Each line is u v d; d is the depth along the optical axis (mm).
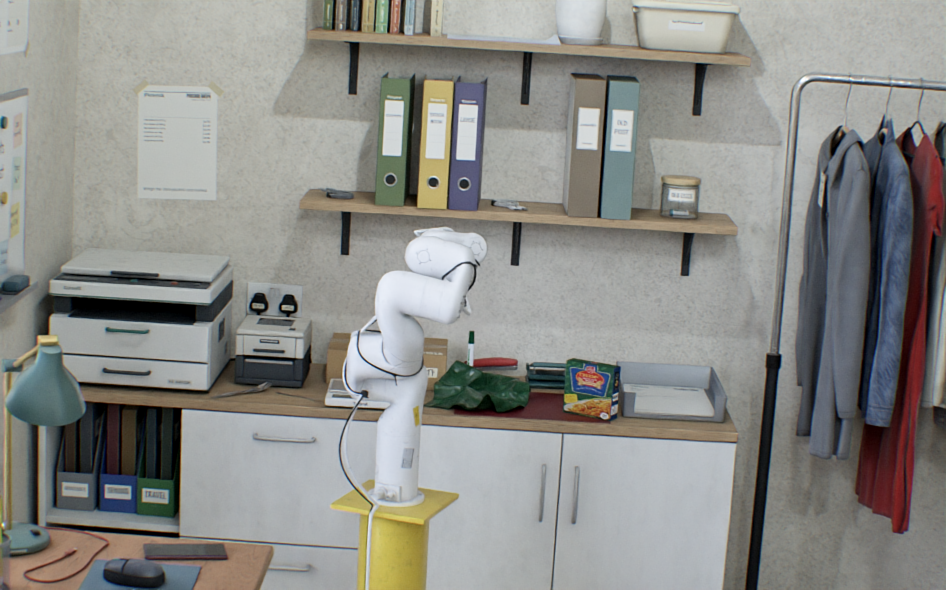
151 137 4765
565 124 4738
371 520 3896
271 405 4379
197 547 3279
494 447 4388
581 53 4467
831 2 4668
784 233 4477
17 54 4131
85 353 4406
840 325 4293
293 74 4730
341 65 4723
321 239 4804
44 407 2938
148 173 4782
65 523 4475
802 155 4739
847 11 4671
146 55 4728
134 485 4528
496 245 4797
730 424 4443
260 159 4770
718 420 4451
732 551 4929
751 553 4621
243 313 4842
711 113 4725
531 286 4814
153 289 4375
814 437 4413
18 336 4308
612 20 4689
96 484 4552
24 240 4259
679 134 4736
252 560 3256
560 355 4844
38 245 4452
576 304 4820
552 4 4685
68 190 4734
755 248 4784
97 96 4750
